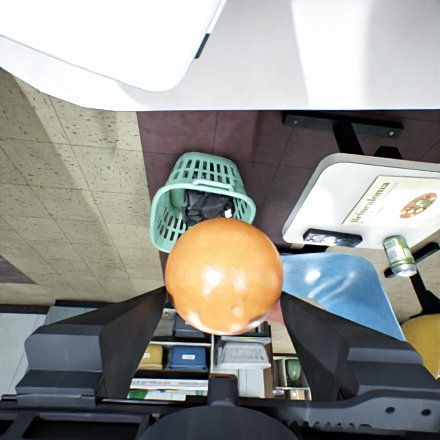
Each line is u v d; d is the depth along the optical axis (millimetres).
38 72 156
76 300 2962
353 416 92
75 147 1147
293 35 139
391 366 100
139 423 98
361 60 149
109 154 1179
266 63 151
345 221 782
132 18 62
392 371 98
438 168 624
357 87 162
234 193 1005
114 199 1446
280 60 150
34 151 1167
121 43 67
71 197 1435
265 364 2636
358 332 110
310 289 1284
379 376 95
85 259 2077
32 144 1135
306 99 169
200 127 1058
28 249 1947
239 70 154
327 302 1280
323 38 140
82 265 2173
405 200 697
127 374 128
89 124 1049
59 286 2593
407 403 90
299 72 155
